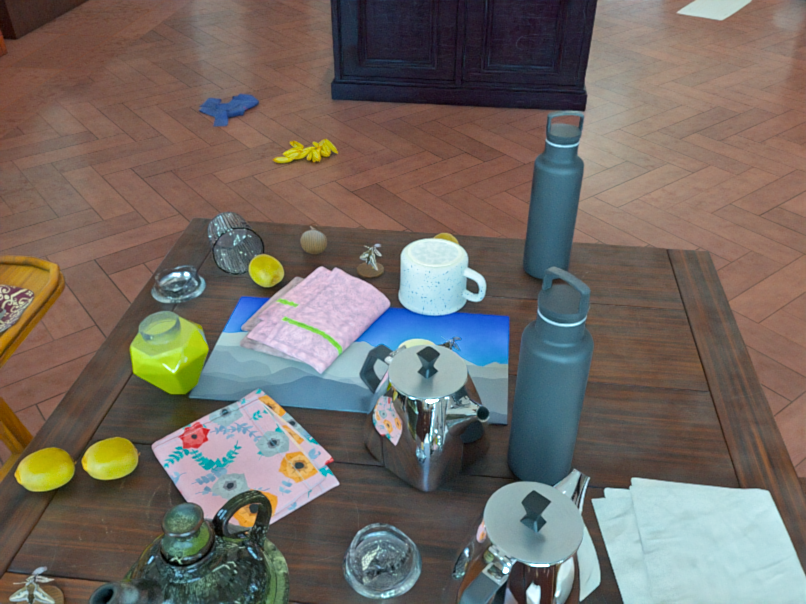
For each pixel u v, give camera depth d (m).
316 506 0.820
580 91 3.694
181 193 3.012
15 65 4.233
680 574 0.750
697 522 0.801
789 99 3.871
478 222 2.835
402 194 3.017
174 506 0.591
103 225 2.800
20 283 1.134
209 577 0.591
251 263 1.150
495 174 3.168
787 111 3.740
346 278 1.119
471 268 1.209
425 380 0.818
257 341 1.031
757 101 3.850
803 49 4.533
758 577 0.748
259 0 5.431
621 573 0.752
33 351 2.203
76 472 0.859
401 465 0.836
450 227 2.804
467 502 0.825
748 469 0.867
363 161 3.265
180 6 5.277
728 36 4.753
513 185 3.085
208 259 1.226
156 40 4.640
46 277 1.147
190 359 0.913
